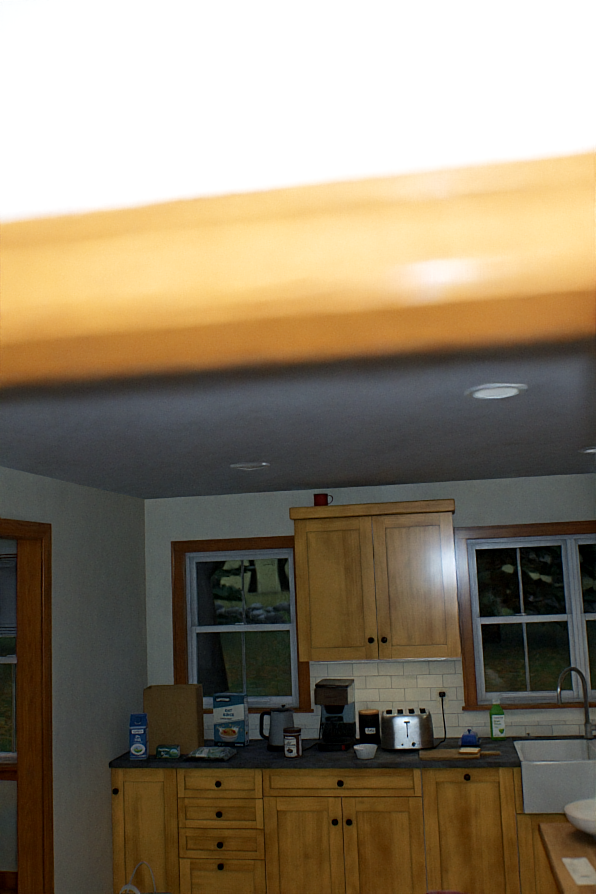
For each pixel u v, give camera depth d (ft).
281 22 1.749
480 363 6.975
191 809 14.493
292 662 16.696
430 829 13.729
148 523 17.435
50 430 9.226
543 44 1.640
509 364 7.048
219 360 2.055
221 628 17.046
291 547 16.833
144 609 17.086
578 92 1.614
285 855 14.104
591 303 1.715
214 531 17.161
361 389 7.794
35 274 1.715
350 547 15.564
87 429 9.259
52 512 13.338
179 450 11.047
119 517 16.101
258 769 14.363
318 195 1.609
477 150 1.633
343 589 15.478
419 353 6.575
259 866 14.128
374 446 11.395
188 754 15.194
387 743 14.759
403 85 1.680
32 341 1.826
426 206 1.588
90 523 14.755
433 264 1.569
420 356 6.669
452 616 15.039
